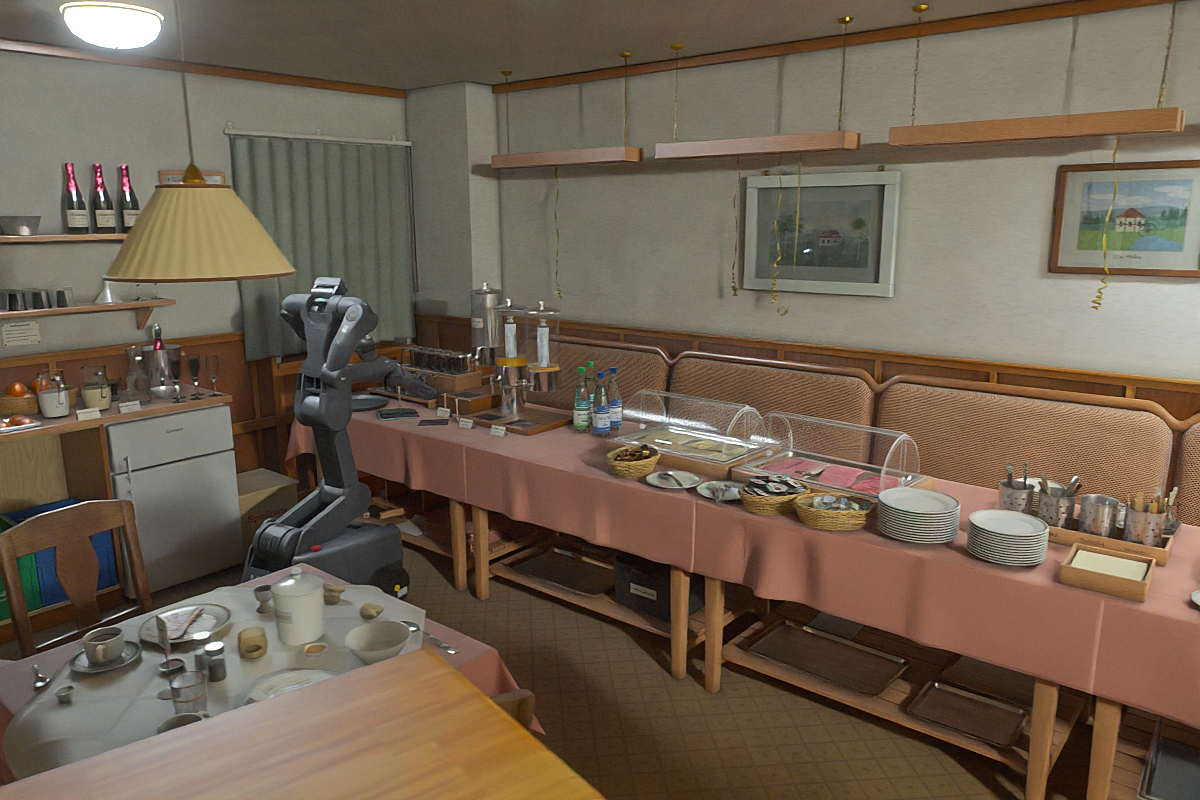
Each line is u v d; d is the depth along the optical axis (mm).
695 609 3513
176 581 4065
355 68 4539
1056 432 3341
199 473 4083
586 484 3349
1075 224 3326
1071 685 2316
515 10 3276
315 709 965
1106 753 2339
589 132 4781
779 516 2871
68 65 3944
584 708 3100
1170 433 3142
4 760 1823
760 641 3280
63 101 3947
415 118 5326
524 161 4601
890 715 2799
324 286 3695
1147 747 2624
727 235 4329
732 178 4258
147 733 1686
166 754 886
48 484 4072
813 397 3980
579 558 4071
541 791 825
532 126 5043
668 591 3409
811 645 3248
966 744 2648
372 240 5206
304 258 4895
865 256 3874
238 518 4265
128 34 3191
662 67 4370
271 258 1742
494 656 2004
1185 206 3101
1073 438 3303
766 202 4144
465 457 3793
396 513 4628
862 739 2906
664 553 3152
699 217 4416
